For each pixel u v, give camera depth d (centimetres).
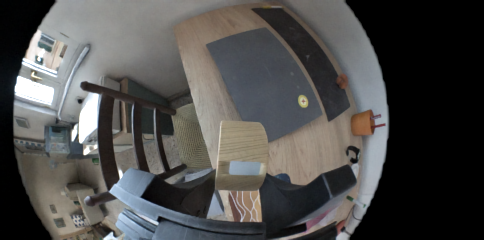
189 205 6.0
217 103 28.4
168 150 113.4
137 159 34.1
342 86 14.0
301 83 20.1
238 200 23.2
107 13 19.9
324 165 16.8
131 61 53.5
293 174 20.1
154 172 115.2
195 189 7.0
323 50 18.8
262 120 22.4
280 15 24.9
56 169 129.7
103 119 26.3
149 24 36.0
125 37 36.9
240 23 29.8
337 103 16.7
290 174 20.4
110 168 24.2
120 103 58.2
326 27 12.2
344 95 15.2
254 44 24.9
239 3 32.7
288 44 23.7
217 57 27.6
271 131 21.5
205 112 29.0
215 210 68.1
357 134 10.2
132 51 47.1
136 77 68.6
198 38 33.6
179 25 38.1
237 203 23.1
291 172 20.4
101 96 25.6
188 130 61.8
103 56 39.6
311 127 20.1
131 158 128.5
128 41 39.9
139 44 44.9
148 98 83.8
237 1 31.5
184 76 87.3
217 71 29.6
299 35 22.2
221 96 28.4
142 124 68.6
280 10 25.0
